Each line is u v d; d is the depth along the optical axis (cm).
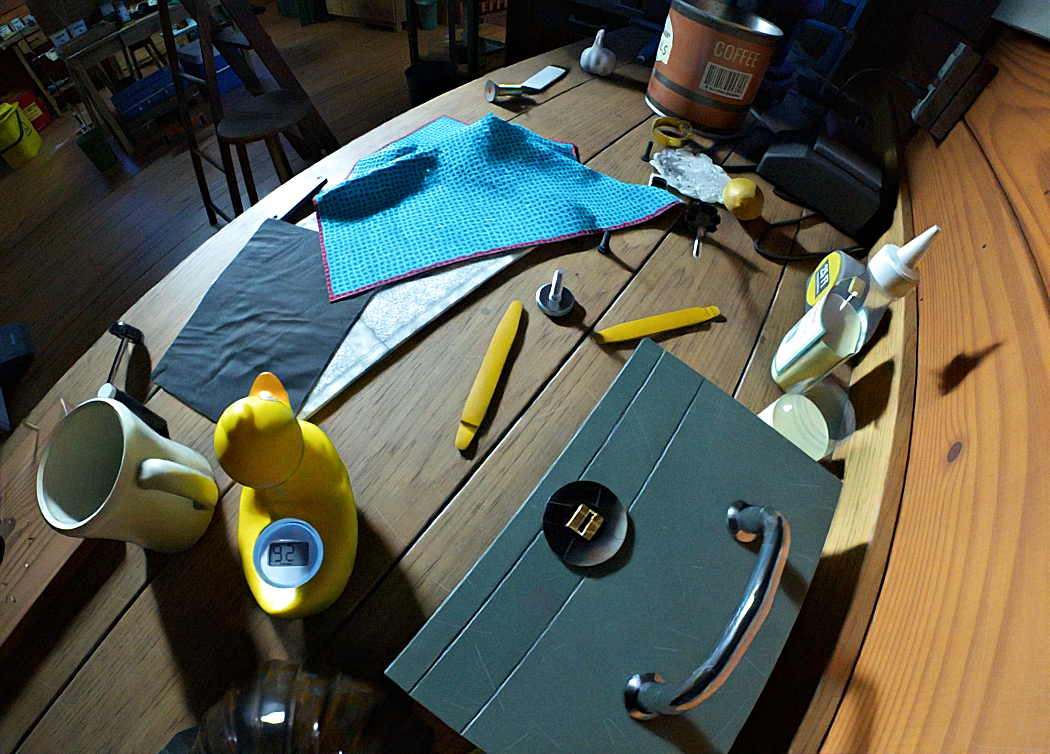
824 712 14.0
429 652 14.1
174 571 21.4
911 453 20.8
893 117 53.7
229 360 28.6
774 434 19.2
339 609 21.8
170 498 19.4
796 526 17.0
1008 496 11.8
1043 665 6.7
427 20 274.7
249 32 91.0
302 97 102.1
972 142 26.4
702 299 34.2
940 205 29.7
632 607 15.3
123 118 191.8
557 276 29.8
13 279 143.4
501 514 25.2
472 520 24.9
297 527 20.7
